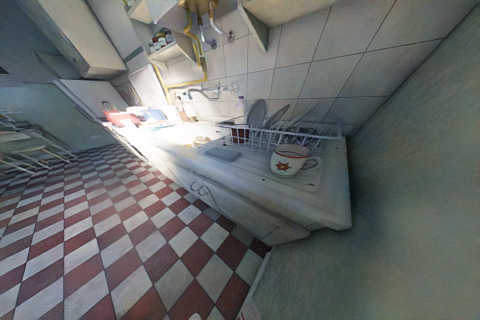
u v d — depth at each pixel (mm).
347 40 343
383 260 131
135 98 1521
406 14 274
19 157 1936
